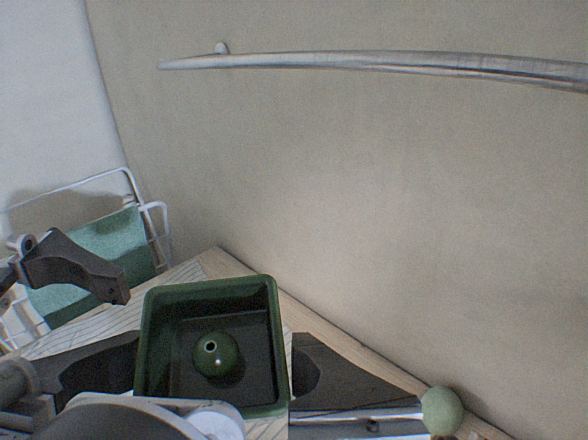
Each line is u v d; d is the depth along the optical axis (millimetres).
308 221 553
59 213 1156
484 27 255
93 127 1148
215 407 76
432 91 315
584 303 276
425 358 473
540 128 256
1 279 198
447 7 270
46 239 227
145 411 70
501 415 401
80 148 1140
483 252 342
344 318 588
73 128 1101
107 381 144
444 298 406
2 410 88
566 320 295
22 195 1048
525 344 340
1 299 205
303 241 586
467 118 301
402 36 313
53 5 921
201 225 924
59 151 1092
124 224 814
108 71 1035
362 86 373
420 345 471
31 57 933
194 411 76
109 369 146
